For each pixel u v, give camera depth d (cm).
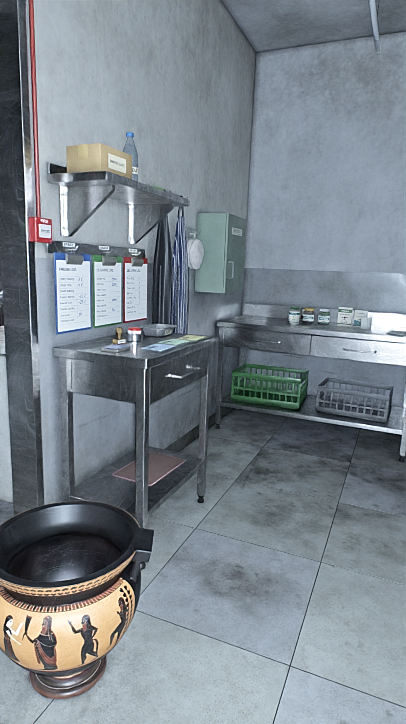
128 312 231.8
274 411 346.3
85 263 196.3
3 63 159.0
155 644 155.8
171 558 202.1
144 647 154.4
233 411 413.7
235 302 389.4
